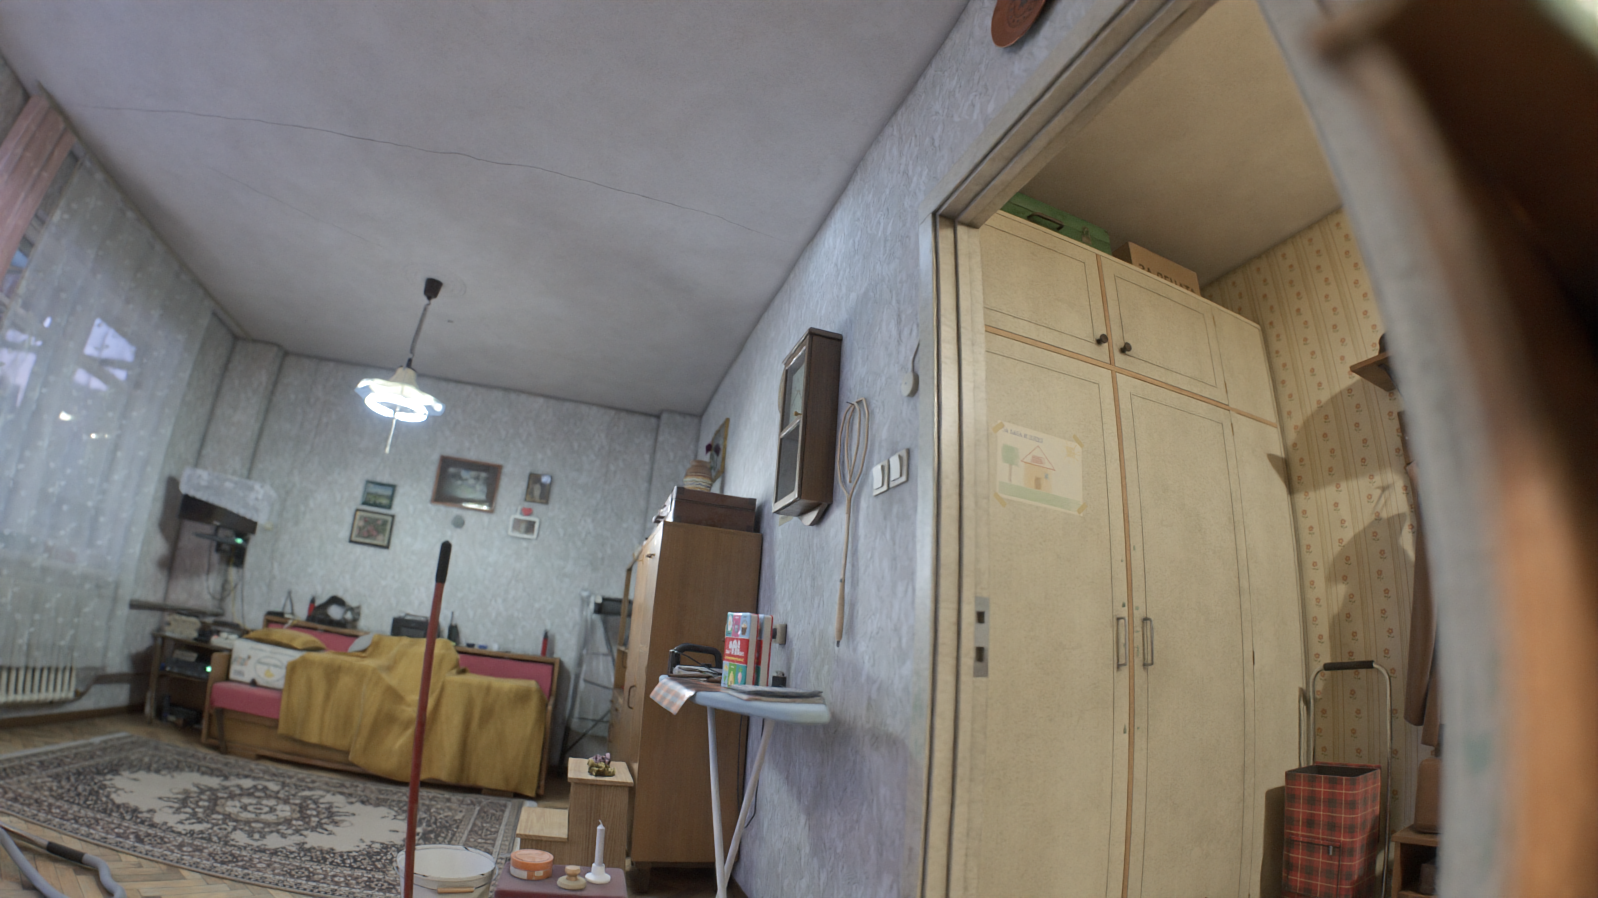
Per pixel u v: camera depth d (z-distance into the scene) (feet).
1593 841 0.343
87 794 4.837
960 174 4.629
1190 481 6.204
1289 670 6.179
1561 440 0.482
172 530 10.287
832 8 5.090
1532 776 0.351
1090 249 6.551
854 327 6.429
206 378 10.948
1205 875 5.075
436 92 5.979
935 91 5.379
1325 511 6.443
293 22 4.783
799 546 6.954
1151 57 3.275
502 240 8.733
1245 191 6.624
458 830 7.860
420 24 5.092
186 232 8.027
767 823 6.463
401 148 6.778
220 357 11.367
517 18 5.154
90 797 4.804
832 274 7.409
